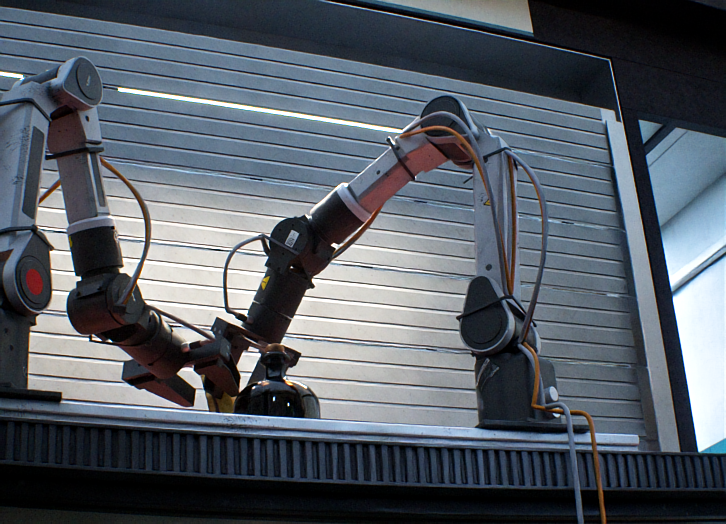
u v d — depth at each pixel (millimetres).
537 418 1201
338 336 2489
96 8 2786
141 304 1299
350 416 2427
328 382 2443
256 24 2907
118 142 2479
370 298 2560
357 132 2722
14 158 1164
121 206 2421
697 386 4132
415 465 1090
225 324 1430
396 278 2607
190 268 2429
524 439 1188
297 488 1057
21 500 1008
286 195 2585
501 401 1231
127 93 2537
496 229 1248
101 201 1290
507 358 1251
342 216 1454
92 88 1277
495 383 1242
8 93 1219
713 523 1265
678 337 2790
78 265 1272
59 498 996
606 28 3184
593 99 3196
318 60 2763
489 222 1329
